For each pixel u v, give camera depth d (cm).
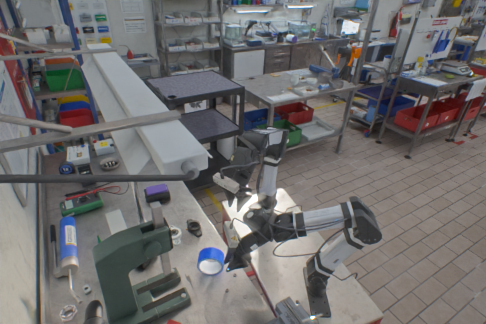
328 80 317.6
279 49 471.1
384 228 255.5
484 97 384.7
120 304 86.5
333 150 366.4
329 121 441.8
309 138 327.1
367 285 207.5
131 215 131.7
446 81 325.5
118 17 386.2
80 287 101.2
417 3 656.2
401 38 334.3
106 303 83.4
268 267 117.2
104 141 178.1
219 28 459.8
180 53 450.3
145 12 399.5
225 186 91.5
